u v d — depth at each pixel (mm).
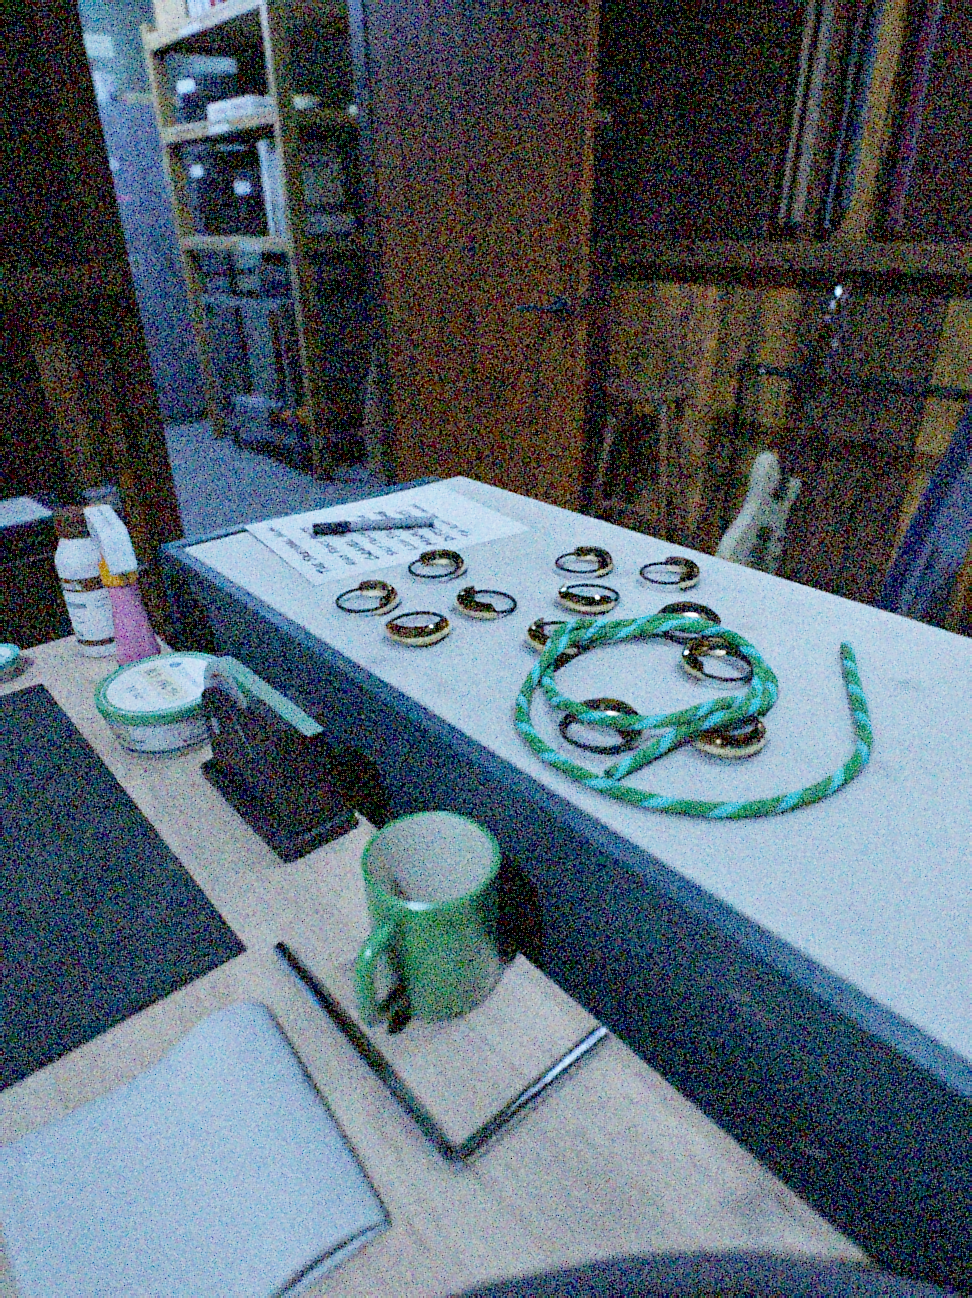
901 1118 374
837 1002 384
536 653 699
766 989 414
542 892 547
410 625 752
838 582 2810
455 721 608
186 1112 424
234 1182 388
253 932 543
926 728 586
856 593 2765
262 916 555
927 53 2087
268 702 585
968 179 2151
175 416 5401
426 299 2695
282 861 602
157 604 2705
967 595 1892
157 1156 409
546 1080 435
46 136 2075
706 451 3035
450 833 503
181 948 527
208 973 514
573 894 519
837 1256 368
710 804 501
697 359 2941
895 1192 391
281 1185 382
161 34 3960
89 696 819
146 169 4775
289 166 3546
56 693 825
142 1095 437
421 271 2668
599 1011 541
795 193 2419
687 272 2858
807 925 428
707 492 3090
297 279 3744
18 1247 377
